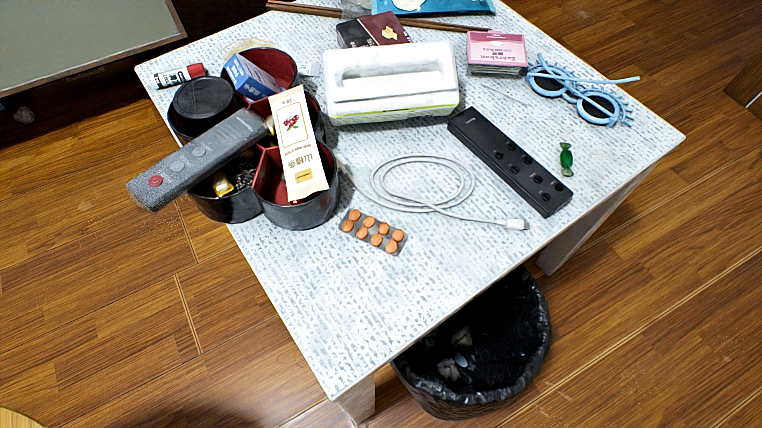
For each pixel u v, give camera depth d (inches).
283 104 19.66
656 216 39.74
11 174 42.17
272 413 31.37
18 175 42.11
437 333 33.23
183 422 31.07
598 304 35.50
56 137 44.54
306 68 24.11
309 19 26.60
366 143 21.63
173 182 16.94
